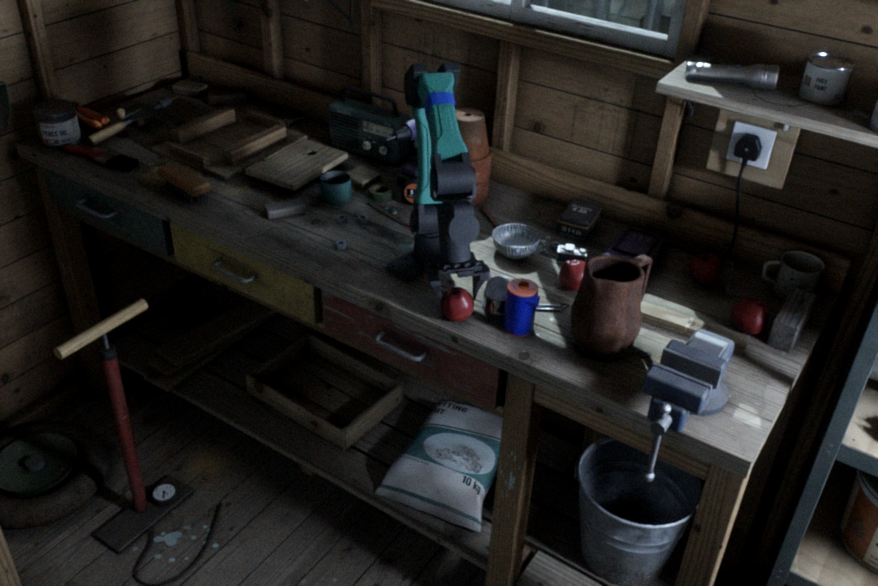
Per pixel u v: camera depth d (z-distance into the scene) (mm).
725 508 1554
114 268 2775
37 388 2686
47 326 2635
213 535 2351
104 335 2061
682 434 1487
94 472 2431
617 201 2047
